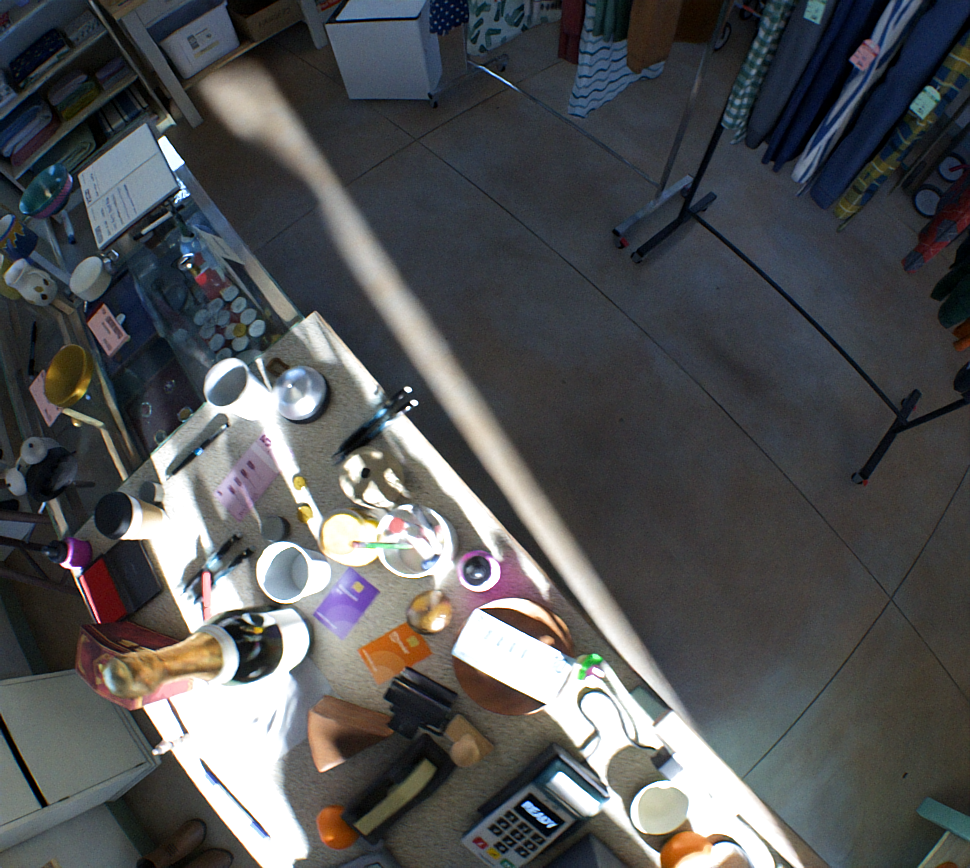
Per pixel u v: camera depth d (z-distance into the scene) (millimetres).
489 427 1622
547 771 500
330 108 2092
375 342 1719
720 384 1638
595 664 518
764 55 794
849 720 1298
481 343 1704
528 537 1522
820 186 933
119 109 1937
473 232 1836
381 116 2053
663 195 1747
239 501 646
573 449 1593
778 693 1347
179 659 353
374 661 585
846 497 1511
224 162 2030
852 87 686
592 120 2003
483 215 1858
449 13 1524
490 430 1619
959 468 1515
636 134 1974
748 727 1323
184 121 2158
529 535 1523
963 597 1378
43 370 723
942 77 528
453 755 488
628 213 1845
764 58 816
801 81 775
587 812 474
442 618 561
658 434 1597
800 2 643
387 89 2018
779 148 969
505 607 589
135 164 843
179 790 1293
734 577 1460
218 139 2085
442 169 1936
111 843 1079
